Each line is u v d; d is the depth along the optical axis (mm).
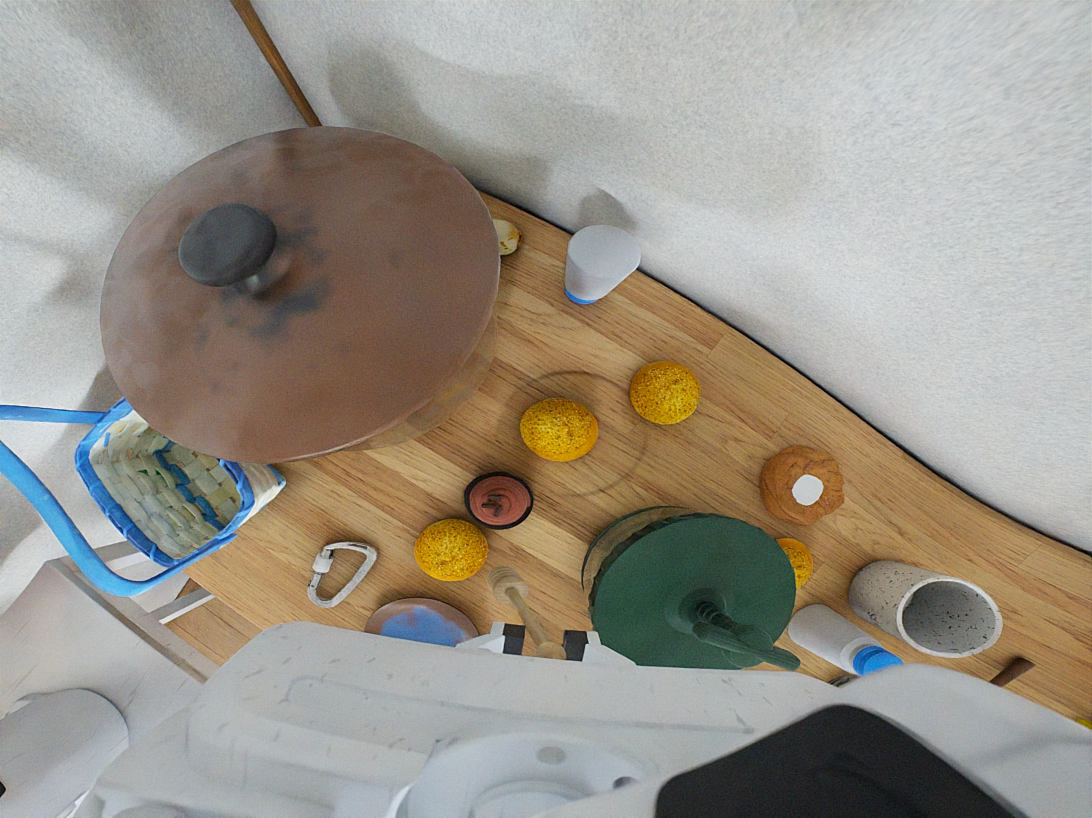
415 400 216
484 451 468
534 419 435
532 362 467
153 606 1173
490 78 285
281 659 126
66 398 494
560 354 465
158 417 223
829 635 386
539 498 464
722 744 100
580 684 128
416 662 136
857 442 444
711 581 342
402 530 472
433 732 99
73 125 321
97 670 480
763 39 180
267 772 85
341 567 476
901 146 187
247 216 172
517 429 467
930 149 184
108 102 327
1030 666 420
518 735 86
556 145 331
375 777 82
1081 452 306
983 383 289
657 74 217
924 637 386
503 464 467
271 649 132
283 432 216
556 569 462
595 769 84
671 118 240
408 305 208
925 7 157
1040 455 327
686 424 457
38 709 456
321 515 478
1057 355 243
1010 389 281
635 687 127
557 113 290
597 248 355
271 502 482
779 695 120
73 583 485
